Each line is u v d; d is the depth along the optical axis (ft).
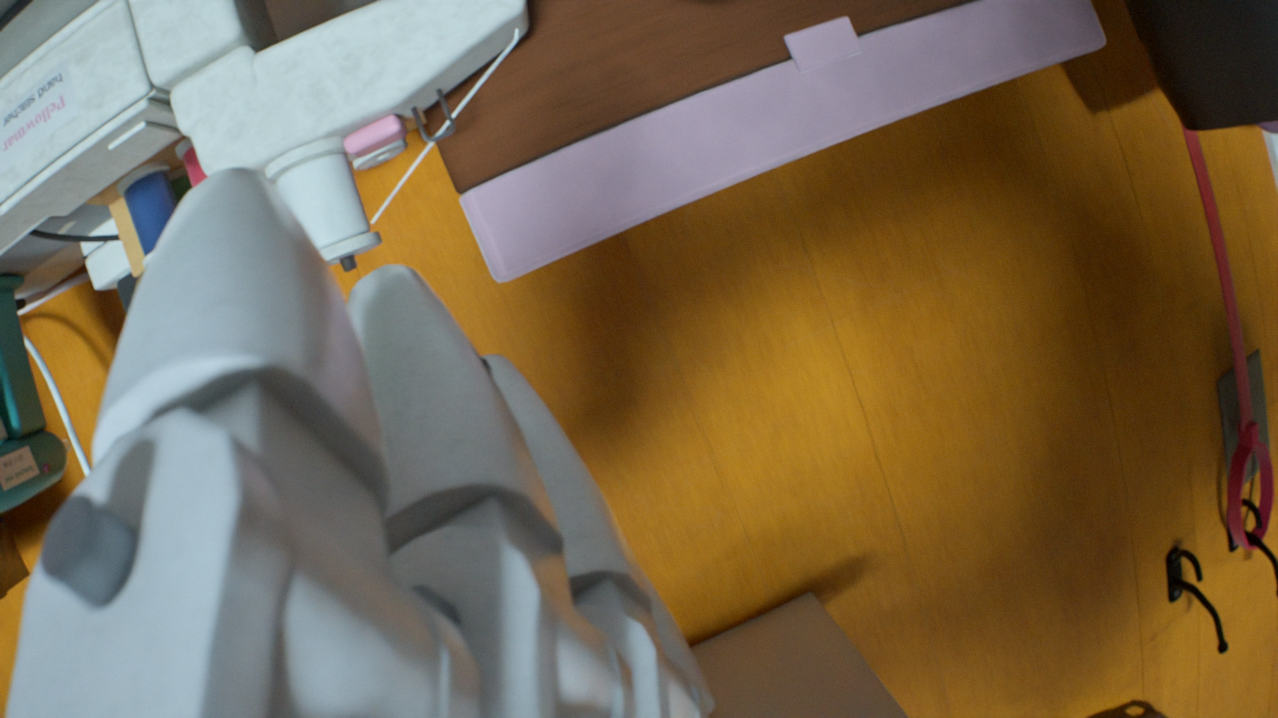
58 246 1.124
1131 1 1.139
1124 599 1.816
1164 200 1.650
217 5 0.555
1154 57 1.152
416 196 1.484
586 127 0.769
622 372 1.576
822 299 1.597
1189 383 1.737
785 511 1.656
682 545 1.644
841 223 1.575
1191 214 1.665
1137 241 1.657
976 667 1.783
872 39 0.776
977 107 1.566
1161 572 1.821
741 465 1.630
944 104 1.558
